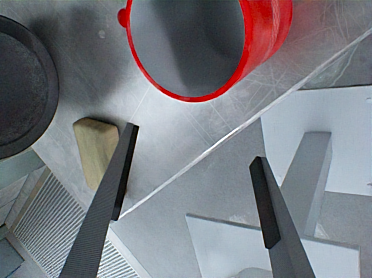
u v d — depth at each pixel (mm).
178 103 298
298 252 77
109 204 69
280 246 80
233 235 591
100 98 357
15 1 361
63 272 55
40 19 352
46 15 343
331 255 489
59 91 394
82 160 398
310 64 218
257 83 245
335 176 1174
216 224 603
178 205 1779
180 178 1668
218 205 1603
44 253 3386
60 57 362
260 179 96
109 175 76
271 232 82
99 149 367
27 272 4080
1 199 2672
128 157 83
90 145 371
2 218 3352
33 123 362
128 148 86
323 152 986
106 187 72
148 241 2127
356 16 191
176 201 1773
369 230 1211
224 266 647
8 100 381
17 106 379
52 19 341
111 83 336
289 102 1143
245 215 1532
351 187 1159
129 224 2162
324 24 202
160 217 1926
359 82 1001
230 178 1478
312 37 209
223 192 1543
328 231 1314
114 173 77
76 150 434
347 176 1149
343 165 1138
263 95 247
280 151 1254
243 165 1402
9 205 3077
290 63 225
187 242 1890
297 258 75
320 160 944
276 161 1285
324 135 1098
